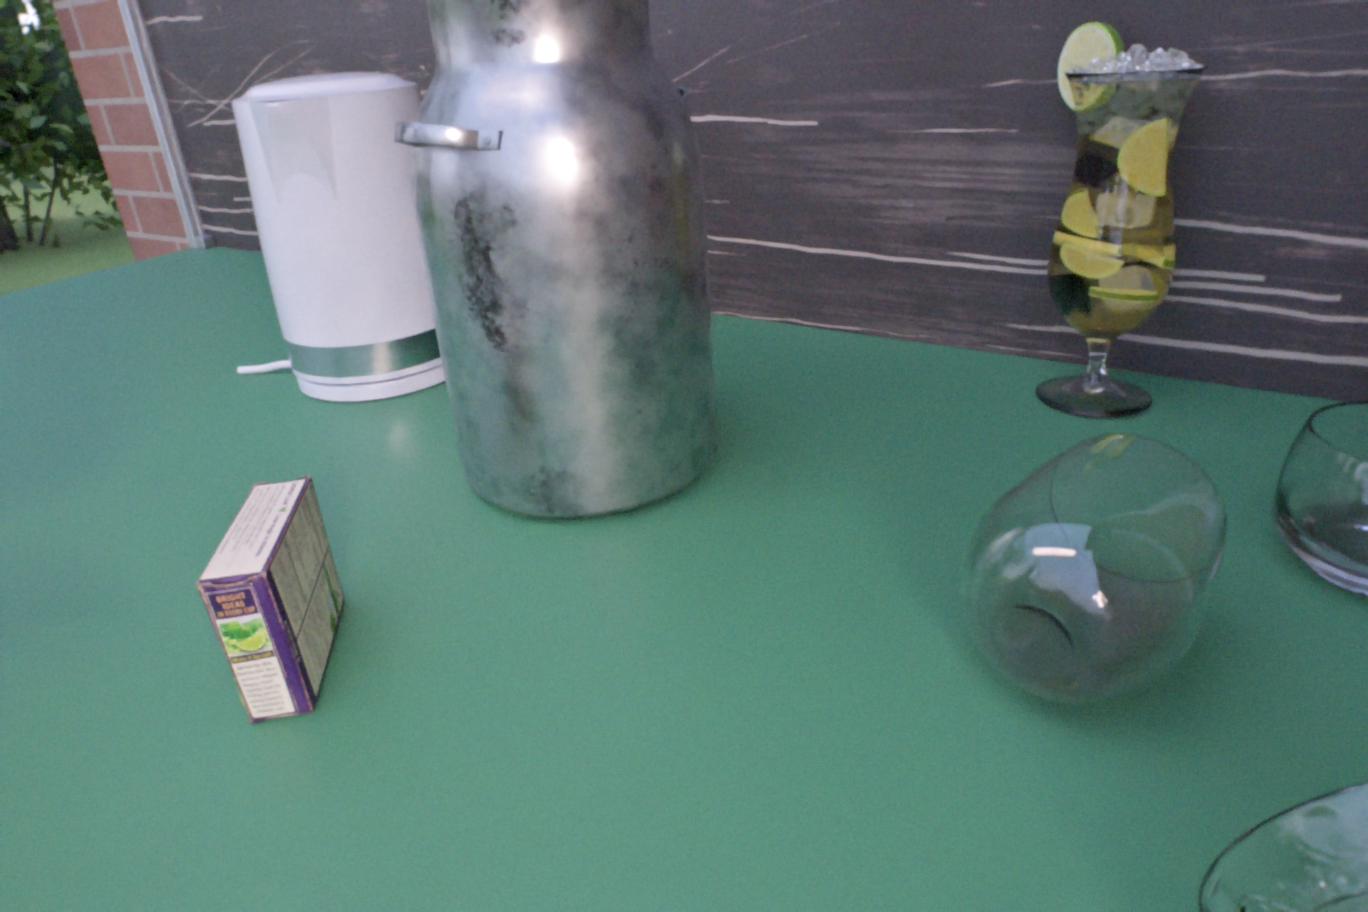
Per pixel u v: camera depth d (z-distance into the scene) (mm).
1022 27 598
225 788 330
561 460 474
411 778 330
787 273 775
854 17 657
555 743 343
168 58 1162
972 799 307
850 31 663
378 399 686
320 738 352
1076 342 662
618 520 496
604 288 438
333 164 610
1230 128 556
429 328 685
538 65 411
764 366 701
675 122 446
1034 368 664
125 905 285
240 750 348
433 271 462
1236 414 572
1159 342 630
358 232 631
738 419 612
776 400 638
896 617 402
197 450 618
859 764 324
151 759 346
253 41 1051
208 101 1150
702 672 376
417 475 562
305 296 648
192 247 1283
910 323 730
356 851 301
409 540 489
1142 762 316
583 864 292
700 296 489
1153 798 302
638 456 483
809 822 302
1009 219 653
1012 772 316
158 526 520
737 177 765
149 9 1143
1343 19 505
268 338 851
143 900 287
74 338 893
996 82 621
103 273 1166
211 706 373
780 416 612
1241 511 465
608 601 427
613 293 441
